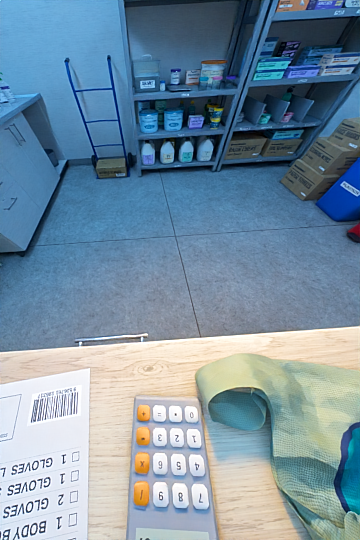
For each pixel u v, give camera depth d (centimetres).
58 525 19.7
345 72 147.5
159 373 28.3
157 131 184.2
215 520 18.9
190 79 166.4
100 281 127.4
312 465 21.0
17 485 21.6
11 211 127.2
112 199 192.3
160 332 103.8
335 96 171.6
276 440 22.0
